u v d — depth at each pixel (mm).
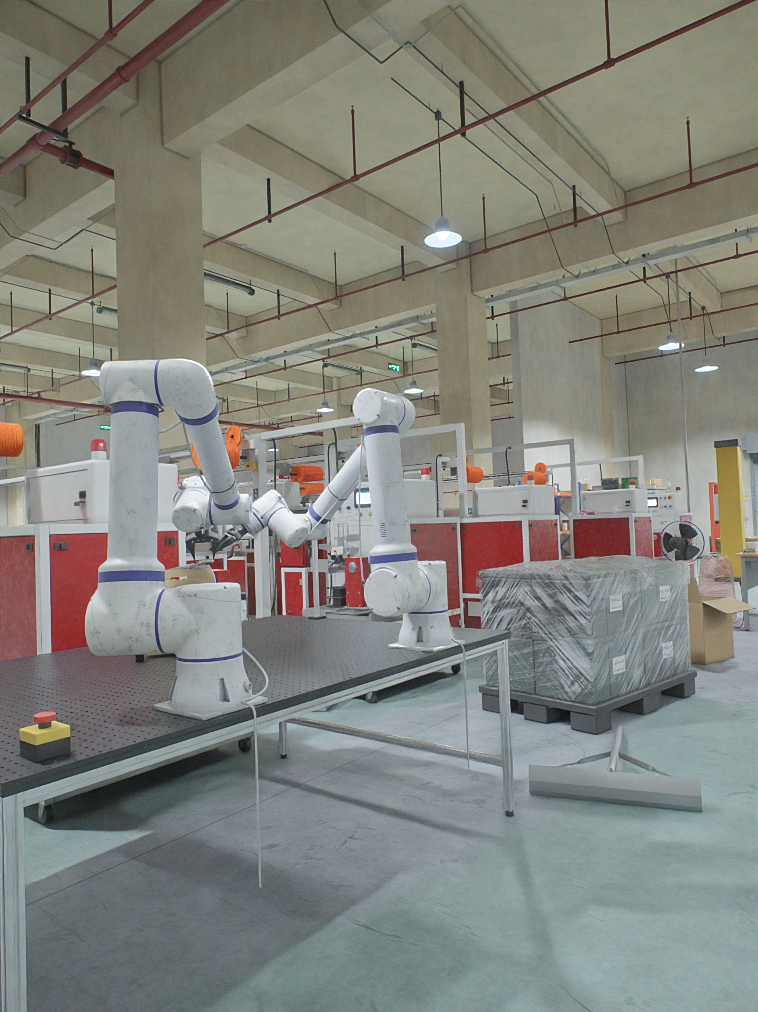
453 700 4441
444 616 2385
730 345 18251
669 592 4269
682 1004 1594
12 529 2872
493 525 6145
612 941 1842
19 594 2834
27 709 1720
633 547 7446
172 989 1712
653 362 19480
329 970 1764
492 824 2586
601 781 2749
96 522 2960
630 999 1617
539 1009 1595
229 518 2218
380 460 2252
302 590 4993
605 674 3737
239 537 2494
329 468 7279
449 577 5138
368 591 2238
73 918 2049
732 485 11695
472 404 13035
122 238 8033
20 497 24815
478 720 3967
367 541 4967
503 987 1675
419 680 5055
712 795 2781
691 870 2197
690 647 5303
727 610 5131
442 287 13422
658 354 19396
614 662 3802
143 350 7754
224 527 6797
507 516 6058
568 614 3747
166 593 1665
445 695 4579
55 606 2764
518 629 3997
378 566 2225
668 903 2014
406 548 2225
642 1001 1609
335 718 4118
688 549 7136
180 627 1620
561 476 16080
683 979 1680
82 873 2323
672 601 4284
